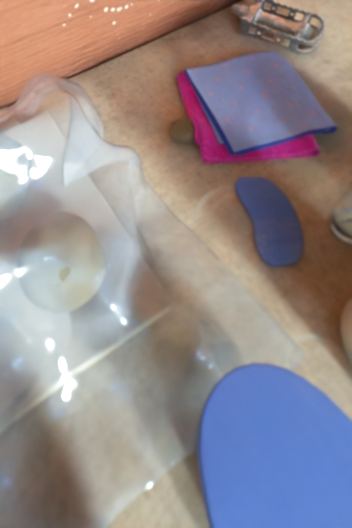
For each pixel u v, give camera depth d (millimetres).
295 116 560
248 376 329
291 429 313
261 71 614
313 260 458
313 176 521
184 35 696
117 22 634
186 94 605
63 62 628
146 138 569
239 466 303
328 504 298
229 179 524
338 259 458
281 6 696
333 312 426
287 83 598
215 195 512
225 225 487
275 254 459
